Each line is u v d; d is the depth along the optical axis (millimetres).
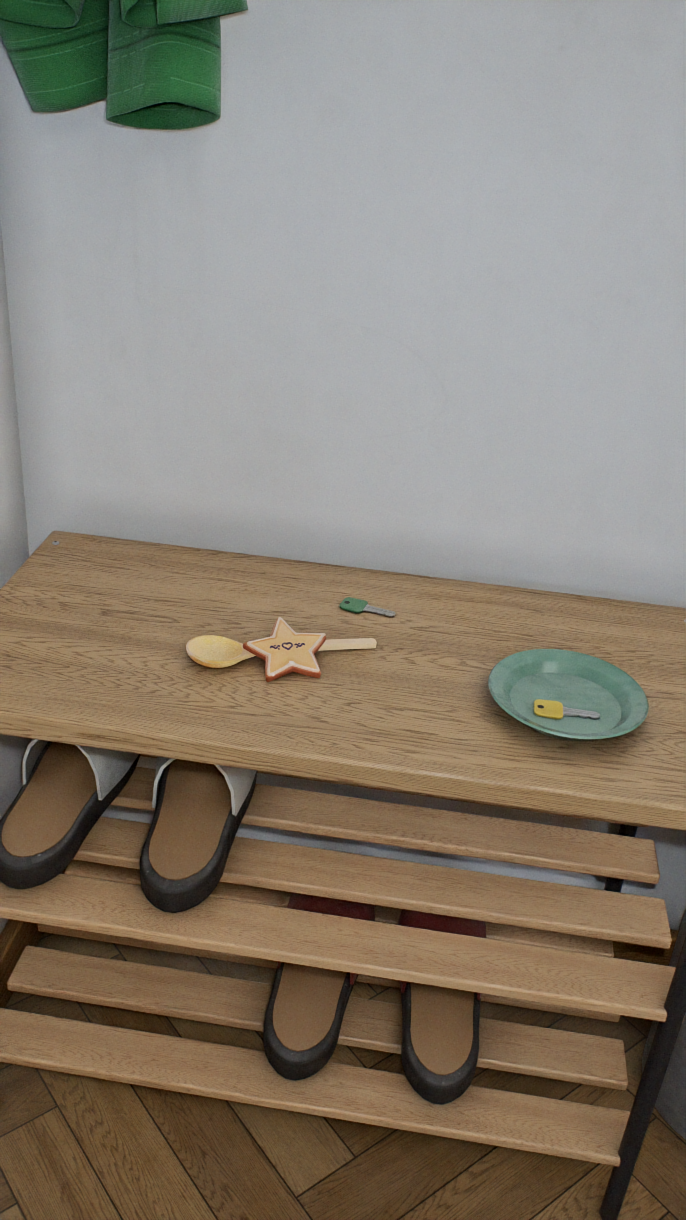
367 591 987
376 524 1029
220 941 886
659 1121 1082
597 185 858
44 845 929
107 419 1015
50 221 932
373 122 858
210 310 950
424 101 846
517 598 994
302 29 833
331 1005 1034
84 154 901
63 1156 1008
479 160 861
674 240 869
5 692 809
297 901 1098
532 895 956
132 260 939
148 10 747
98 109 882
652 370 922
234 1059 1008
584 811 756
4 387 989
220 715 802
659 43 805
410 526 1025
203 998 1067
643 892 1202
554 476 980
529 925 934
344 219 897
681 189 851
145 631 899
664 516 984
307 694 834
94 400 1007
